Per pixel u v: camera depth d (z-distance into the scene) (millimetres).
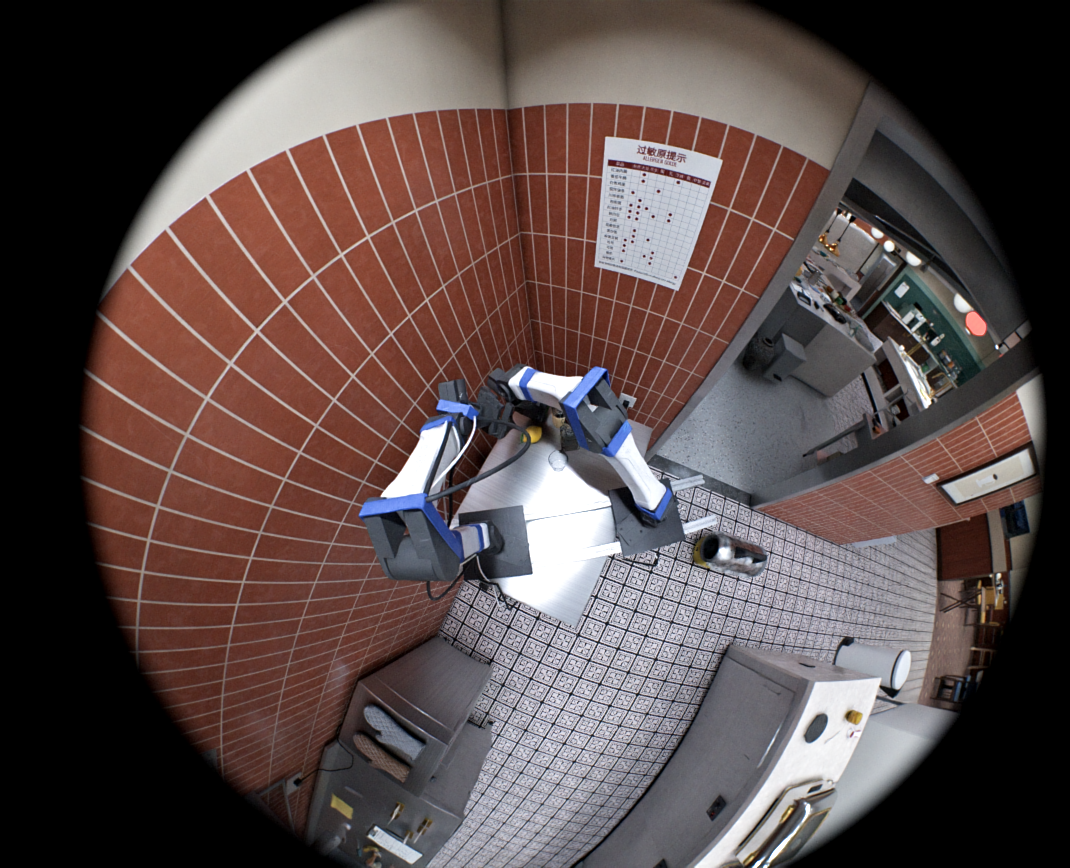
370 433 501
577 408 392
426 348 576
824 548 1472
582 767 849
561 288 850
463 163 339
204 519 141
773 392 2219
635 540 617
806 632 1166
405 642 918
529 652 1298
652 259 609
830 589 1293
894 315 2538
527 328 1067
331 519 437
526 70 188
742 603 1373
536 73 196
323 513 411
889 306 2654
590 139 348
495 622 1385
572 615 572
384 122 147
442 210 386
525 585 608
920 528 643
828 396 2185
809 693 459
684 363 912
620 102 239
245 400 200
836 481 920
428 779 346
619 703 1112
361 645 588
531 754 909
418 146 231
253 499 238
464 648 1287
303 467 342
